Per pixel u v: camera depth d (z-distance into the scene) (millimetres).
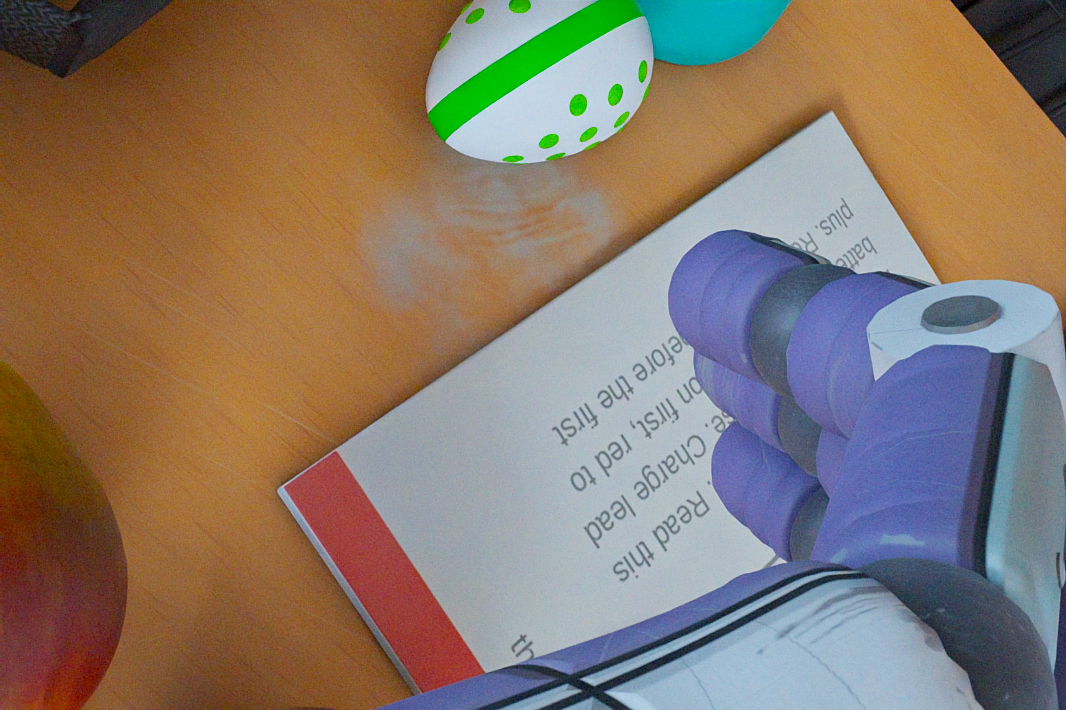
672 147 382
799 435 141
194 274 296
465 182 341
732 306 126
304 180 317
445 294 329
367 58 336
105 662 221
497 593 309
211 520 283
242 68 317
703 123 391
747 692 67
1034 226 459
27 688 206
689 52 378
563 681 69
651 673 69
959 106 456
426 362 321
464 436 316
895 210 424
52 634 207
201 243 299
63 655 210
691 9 365
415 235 329
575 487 328
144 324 287
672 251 365
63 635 209
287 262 309
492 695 68
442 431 313
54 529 210
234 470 289
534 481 322
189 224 299
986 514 82
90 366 279
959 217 440
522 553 315
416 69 343
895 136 434
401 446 307
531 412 327
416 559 301
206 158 306
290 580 288
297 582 289
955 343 101
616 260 354
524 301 340
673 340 357
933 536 80
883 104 435
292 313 306
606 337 346
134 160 297
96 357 280
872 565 79
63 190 286
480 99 312
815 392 114
